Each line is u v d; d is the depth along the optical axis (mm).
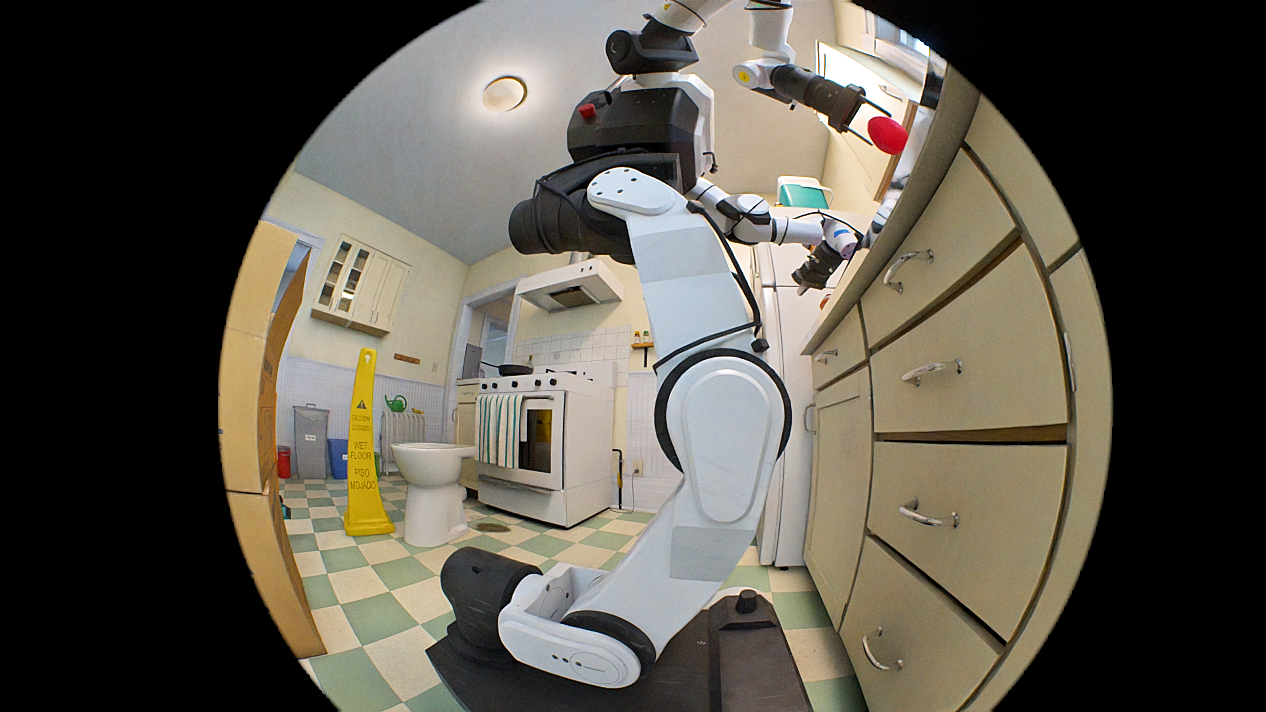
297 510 400
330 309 979
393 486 1489
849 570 458
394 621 328
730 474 237
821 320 645
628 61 206
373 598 355
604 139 317
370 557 540
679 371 281
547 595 334
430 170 1148
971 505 156
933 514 227
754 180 1778
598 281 1846
